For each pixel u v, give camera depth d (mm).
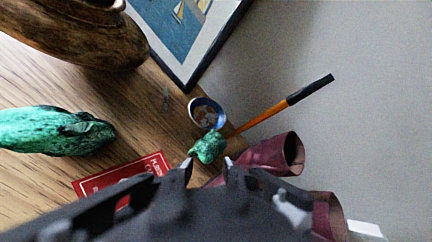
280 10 195
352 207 379
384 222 354
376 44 170
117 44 163
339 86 216
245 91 315
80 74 183
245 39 243
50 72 165
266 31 220
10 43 153
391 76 181
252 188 98
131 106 210
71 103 166
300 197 63
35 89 151
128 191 61
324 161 327
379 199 316
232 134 279
